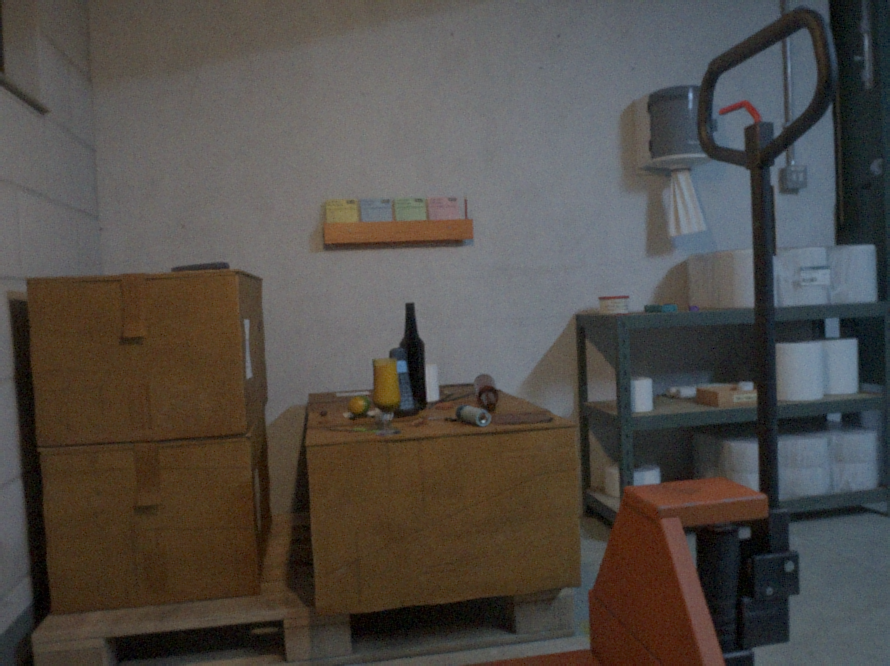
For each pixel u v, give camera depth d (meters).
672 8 2.746
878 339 2.777
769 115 2.829
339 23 2.540
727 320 2.401
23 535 1.677
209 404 1.694
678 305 2.790
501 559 1.662
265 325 2.534
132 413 1.671
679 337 2.796
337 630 1.668
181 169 2.468
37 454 1.791
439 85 2.607
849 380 2.593
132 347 1.667
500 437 1.650
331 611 1.598
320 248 2.556
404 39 2.580
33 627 1.696
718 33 2.781
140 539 1.690
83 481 1.662
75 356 1.650
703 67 2.775
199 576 1.714
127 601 1.685
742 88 2.806
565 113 2.689
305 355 2.560
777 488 1.274
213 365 1.694
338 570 1.600
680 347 2.798
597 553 2.335
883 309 2.501
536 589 1.674
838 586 1.974
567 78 2.686
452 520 1.640
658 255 2.770
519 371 2.693
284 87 2.516
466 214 2.589
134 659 1.739
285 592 1.747
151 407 1.675
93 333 1.655
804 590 1.961
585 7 2.688
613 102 2.719
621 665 1.358
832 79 1.071
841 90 2.891
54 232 1.992
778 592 1.242
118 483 1.676
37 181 1.883
